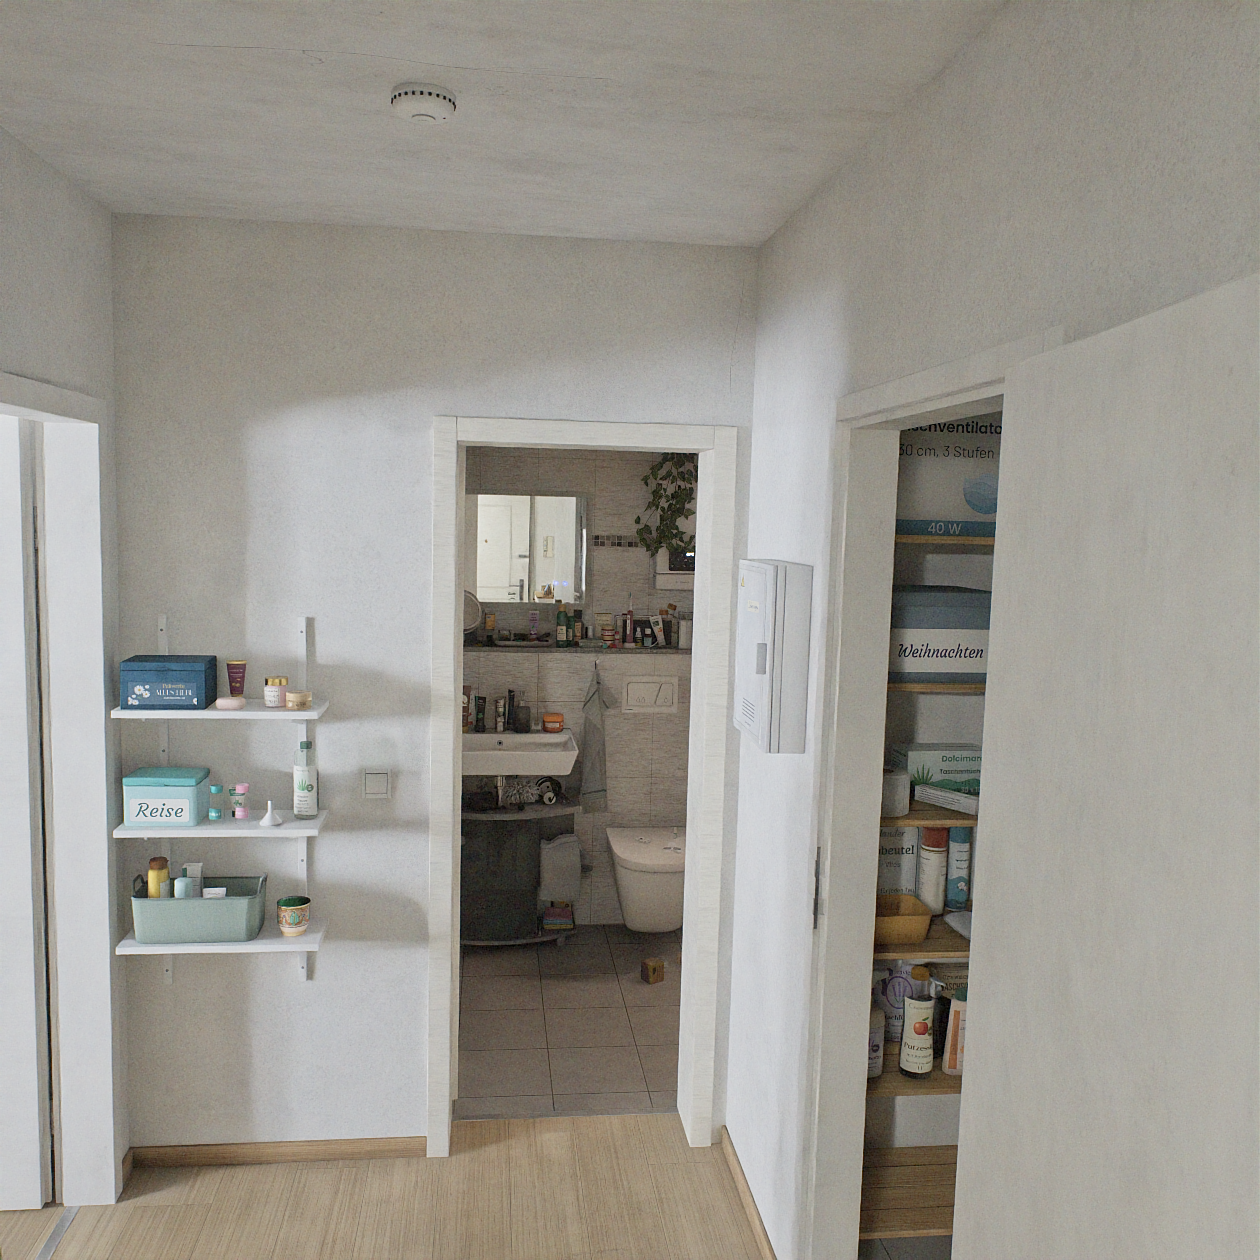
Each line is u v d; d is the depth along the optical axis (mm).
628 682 4815
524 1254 2722
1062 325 1350
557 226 2807
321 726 2974
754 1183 2878
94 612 2715
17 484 2646
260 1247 2723
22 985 2771
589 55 1755
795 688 2453
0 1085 2791
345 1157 3092
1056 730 1189
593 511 4942
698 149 2190
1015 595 1325
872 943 2349
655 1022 3987
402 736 3001
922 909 2733
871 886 2335
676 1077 3600
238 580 2910
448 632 2970
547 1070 3624
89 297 2644
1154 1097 952
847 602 2265
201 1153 3045
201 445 2864
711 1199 2962
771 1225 2703
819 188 2427
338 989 3055
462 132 2128
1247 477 835
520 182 2441
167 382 2839
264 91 1944
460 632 3254
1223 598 864
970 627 2578
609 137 2134
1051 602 1213
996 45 1575
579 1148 3183
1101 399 1098
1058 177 1396
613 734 4842
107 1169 2863
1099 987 1066
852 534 2251
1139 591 1005
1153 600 978
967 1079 1456
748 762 3011
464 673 4741
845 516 2248
